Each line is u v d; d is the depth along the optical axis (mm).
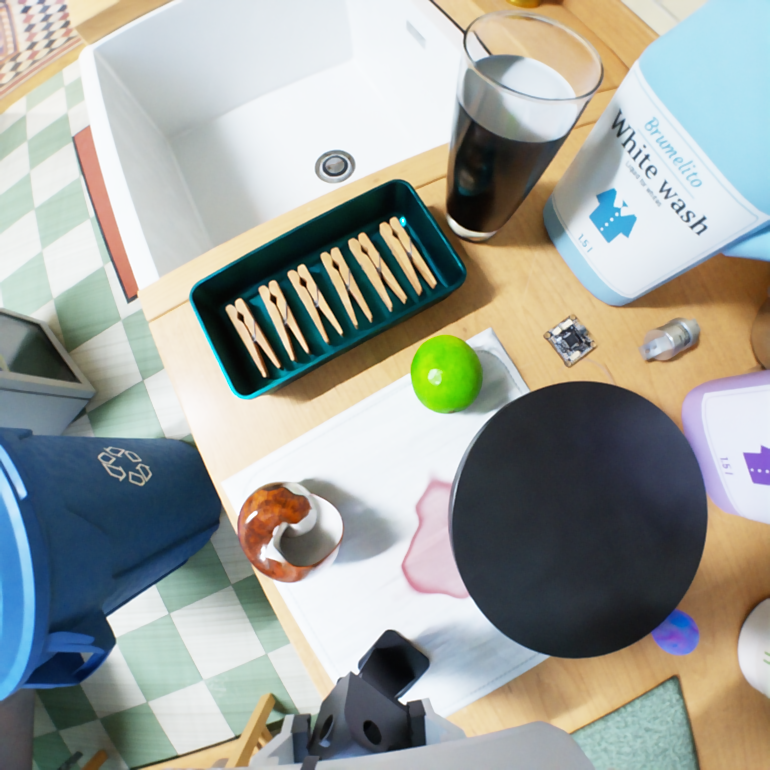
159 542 784
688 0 186
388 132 554
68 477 582
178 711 1069
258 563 202
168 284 266
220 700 1073
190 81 479
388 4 380
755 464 189
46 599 444
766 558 239
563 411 207
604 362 255
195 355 260
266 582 244
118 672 1083
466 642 237
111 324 1200
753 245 145
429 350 210
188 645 1093
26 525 438
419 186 272
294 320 247
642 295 235
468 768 112
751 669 214
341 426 253
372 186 271
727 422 205
